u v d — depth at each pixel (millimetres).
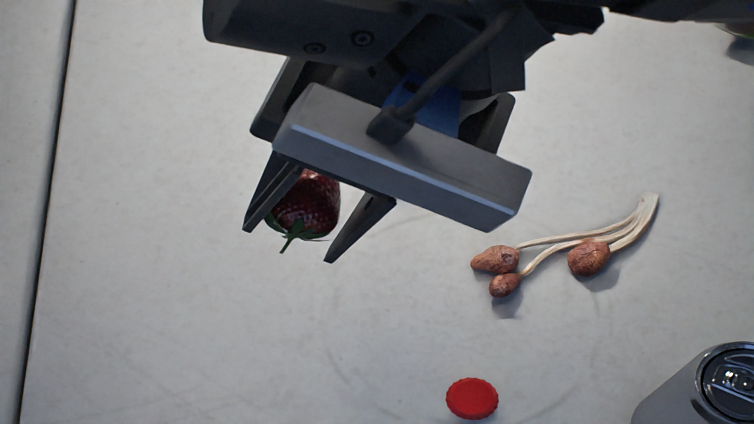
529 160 899
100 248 862
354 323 846
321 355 836
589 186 892
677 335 849
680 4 457
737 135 912
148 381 825
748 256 874
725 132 913
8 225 867
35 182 880
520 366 837
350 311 849
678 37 944
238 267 859
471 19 496
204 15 517
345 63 507
